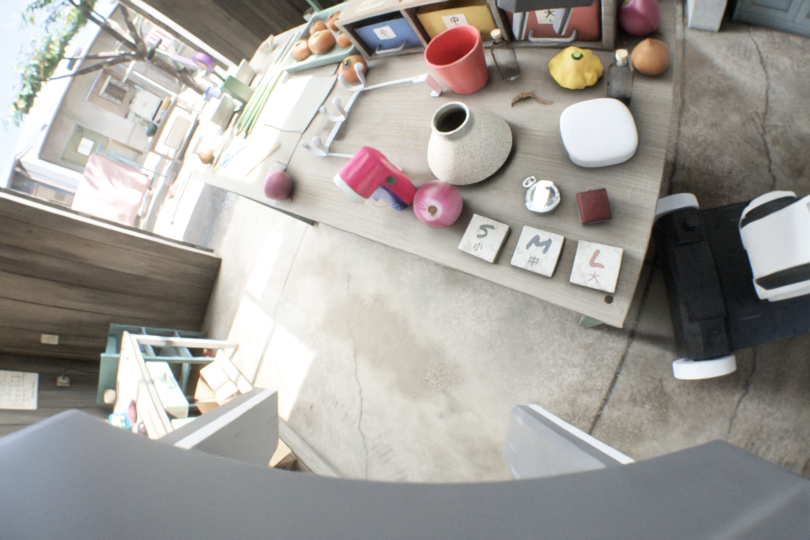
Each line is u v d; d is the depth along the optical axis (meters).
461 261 0.469
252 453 0.063
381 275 1.501
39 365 1.181
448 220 0.452
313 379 1.574
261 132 0.908
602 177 0.390
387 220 0.557
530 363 1.085
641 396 0.867
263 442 0.071
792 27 0.660
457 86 0.508
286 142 0.804
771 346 0.668
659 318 0.896
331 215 0.633
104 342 1.651
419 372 1.293
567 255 0.395
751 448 0.622
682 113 0.959
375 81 0.677
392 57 0.671
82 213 1.452
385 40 0.628
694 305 0.709
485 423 1.109
